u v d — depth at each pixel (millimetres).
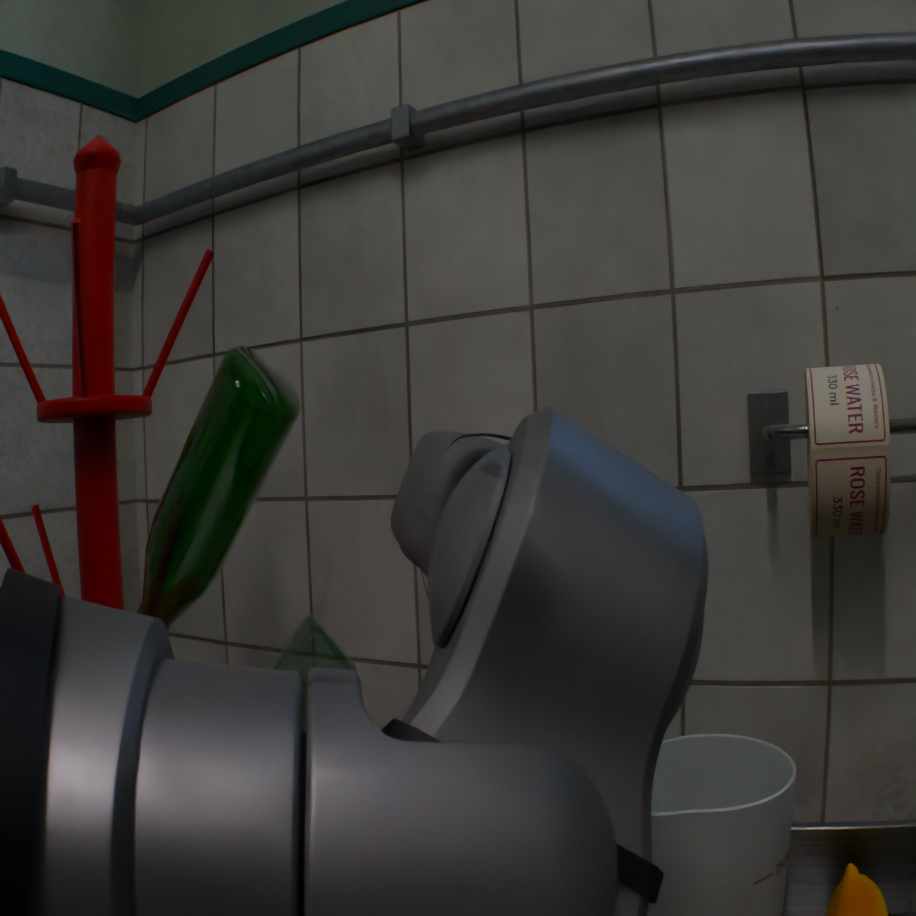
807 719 665
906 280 616
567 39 753
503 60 785
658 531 142
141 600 1044
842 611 650
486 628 134
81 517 565
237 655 963
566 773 127
